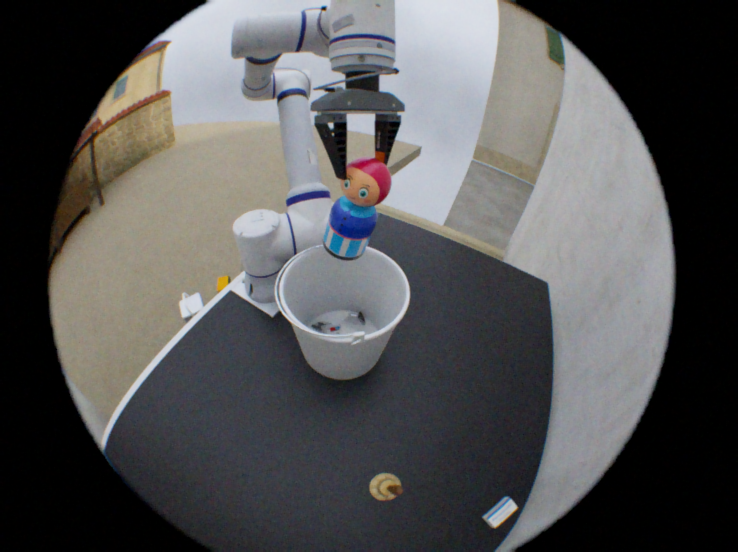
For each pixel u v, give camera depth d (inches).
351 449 21.47
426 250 45.84
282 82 26.87
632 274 17.62
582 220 37.25
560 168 54.82
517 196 169.42
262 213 29.49
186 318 55.69
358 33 8.34
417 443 22.23
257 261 28.84
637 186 15.75
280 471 18.74
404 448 21.81
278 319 32.22
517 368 29.10
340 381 27.04
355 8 7.17
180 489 13.32
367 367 26.27
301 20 9.22
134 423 16.94
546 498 12.99
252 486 16.82
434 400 25.98
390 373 28.27
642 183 13.79
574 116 41.99
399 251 44.81
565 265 41.55
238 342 28.91
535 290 40.94
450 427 23.55
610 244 25.10
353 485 18.58
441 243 48.01
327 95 10.87
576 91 36.01
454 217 126.60
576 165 42.69
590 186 34.50
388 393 26.42
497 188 173.08
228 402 23.16
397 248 45.39
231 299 33.60
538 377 27.90
